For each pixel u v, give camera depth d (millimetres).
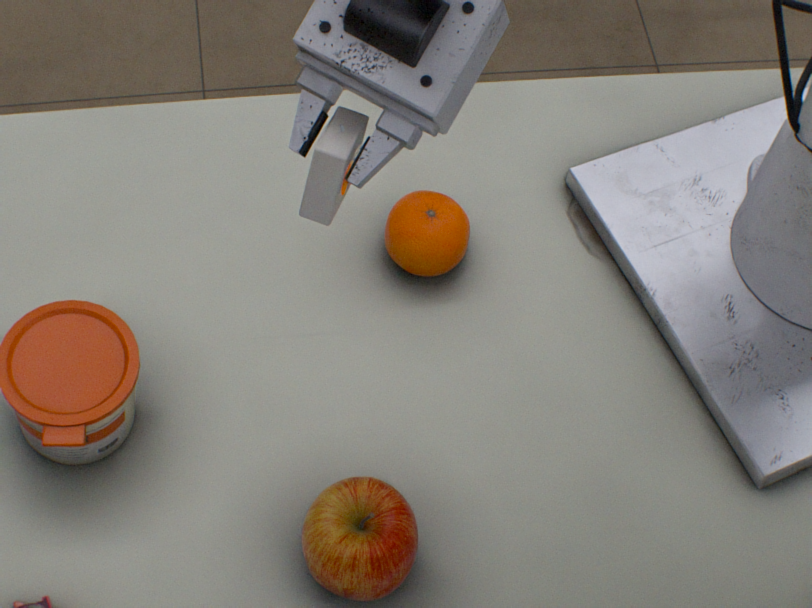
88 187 1217
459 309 1182
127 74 2264
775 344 1164
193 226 1205
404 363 1153
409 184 1242
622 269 1208
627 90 1314
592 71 2335
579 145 1277
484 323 1177
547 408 1142
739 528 1100
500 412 1137
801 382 1148
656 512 1102
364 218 1221
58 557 1048
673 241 1209
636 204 1225
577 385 1154
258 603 1043
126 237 1194
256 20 2339
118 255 1185
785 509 1110
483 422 1131
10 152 1230
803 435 1123
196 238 1199
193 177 1230
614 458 1123
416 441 1119
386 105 834
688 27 2402
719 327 1169
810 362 1158
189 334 1152
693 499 1110
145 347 1143
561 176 1258
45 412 1028
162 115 1261
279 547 1066
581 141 1280
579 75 2328
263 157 1246
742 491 1116
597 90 1311
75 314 1074
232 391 1129
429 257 1161
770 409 1133
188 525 1069
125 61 2277
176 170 1232
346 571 1001
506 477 1109
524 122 1286
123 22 2319
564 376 1157
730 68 2362
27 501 1069
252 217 1213
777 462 1110
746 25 2415
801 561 1089
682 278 1190
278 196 1226
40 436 1054
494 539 1082
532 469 1114
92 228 1197
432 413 1132
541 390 1149
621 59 2353
